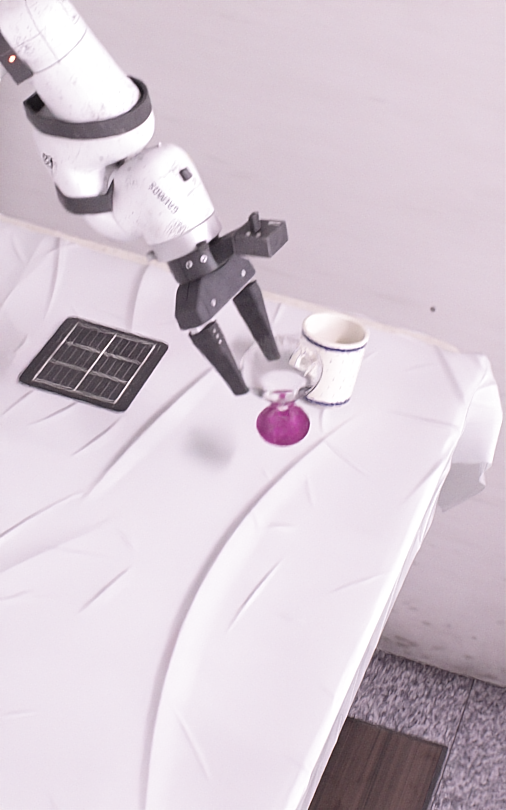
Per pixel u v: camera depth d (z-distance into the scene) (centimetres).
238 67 289.6
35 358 237.8
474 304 291.7
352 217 292.7
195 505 215.6
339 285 297.4
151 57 293.2
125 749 178.4
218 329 205.5
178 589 201.5
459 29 277.1
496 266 288.4
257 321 212.8
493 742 301.4
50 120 200.1
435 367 249.7
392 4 278.8
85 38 196.8
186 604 199.2
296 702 186.5
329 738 198.0
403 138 285.7
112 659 189.8
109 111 198.4
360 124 286.9
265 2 284.6
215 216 206.5
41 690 184.1
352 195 291.4
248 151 294.0
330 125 288.4
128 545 207.1
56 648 190.1
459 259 289.8
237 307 213.4
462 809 286.5
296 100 288.6
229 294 208.1
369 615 199.7
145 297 255.9
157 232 204.6
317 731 182.3
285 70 287.5
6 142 305.9
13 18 193.7
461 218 287.4
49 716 181.0
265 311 212.8
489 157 282.6
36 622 193.2
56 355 239.2
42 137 202.6
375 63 282.8
